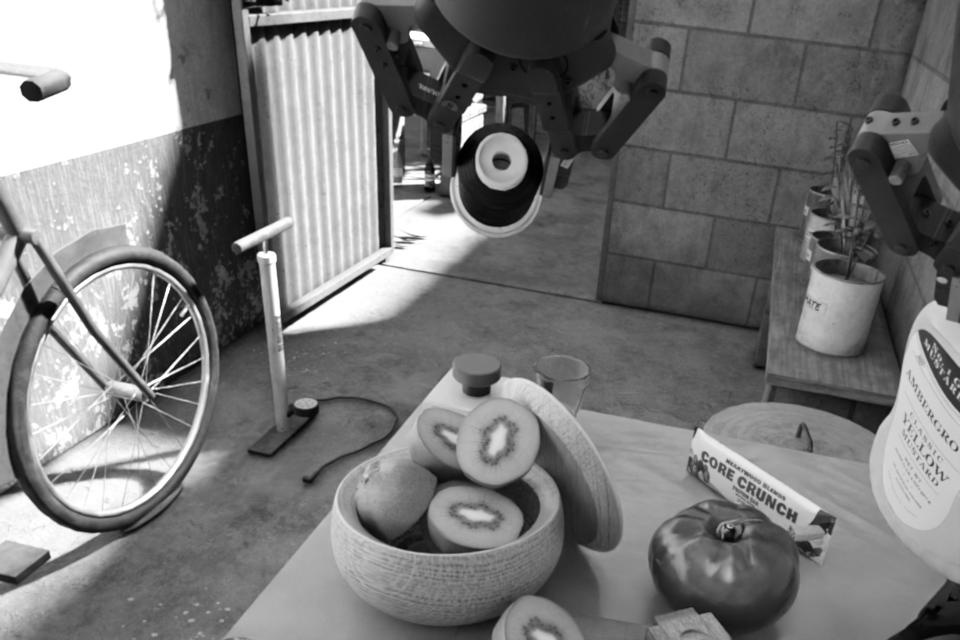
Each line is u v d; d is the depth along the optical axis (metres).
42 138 1.903
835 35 2.795
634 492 0.679
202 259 2.561
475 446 0.522
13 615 1.667
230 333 2.784
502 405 0.533
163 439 2.265
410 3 0.337
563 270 3.759
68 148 1.980
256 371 2.651
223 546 1.909
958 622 0.535
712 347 3.170
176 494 2.028
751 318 3.342
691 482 0.700
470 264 3.709
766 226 3.153
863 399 1.878
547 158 0.410
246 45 2.331
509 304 3.346
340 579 0.555
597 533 0.550
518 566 0.487
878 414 1.965
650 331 3.246
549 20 0.295
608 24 0.324
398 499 0.498
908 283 2.111
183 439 2.274
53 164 1.947
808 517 0.610
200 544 1.907
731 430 1.681
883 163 0.279
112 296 2.217
